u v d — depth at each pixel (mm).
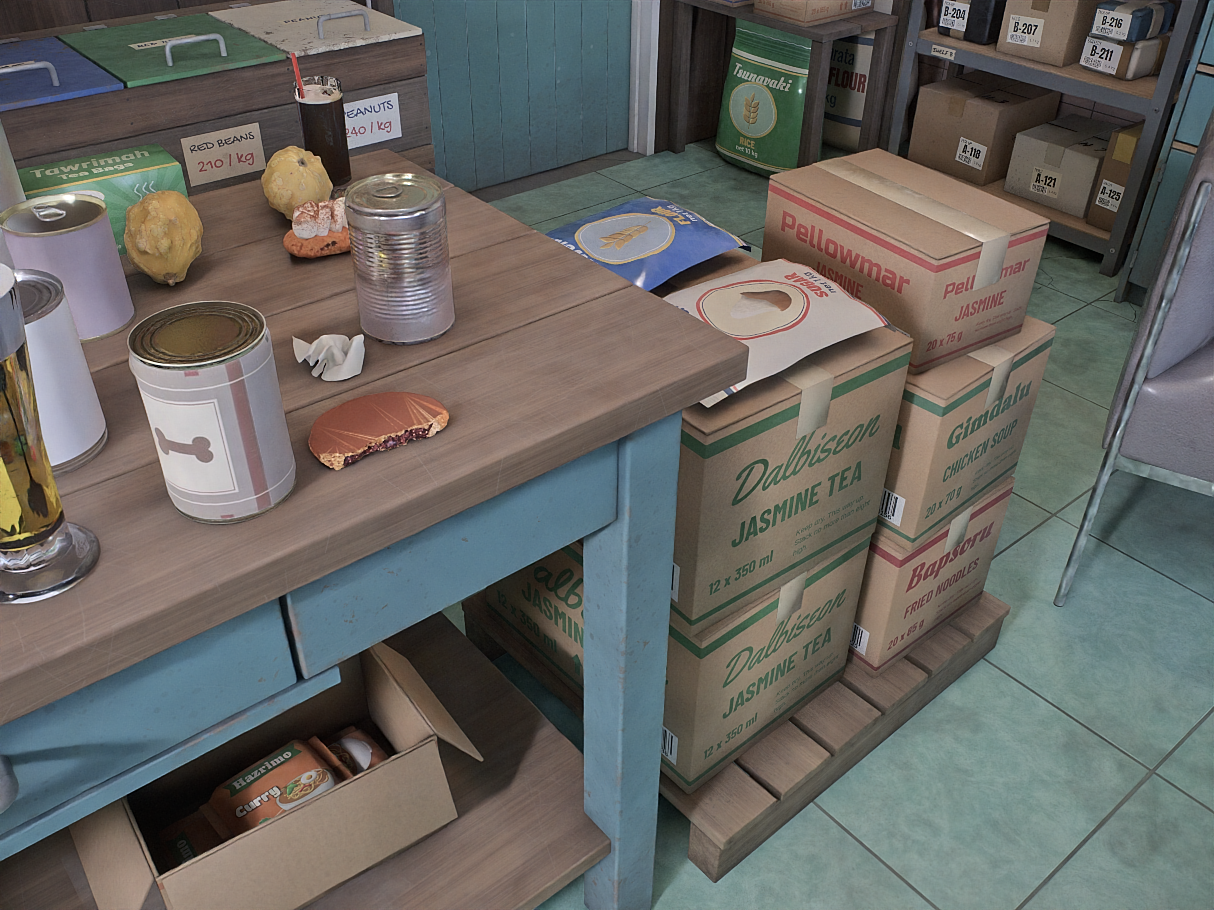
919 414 1252
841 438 1164
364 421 732
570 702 1445
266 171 982
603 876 1222
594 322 872
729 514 1099
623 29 3174
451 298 852
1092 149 2749
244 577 627
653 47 3178
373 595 759
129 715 671
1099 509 1951
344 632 757
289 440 680
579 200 3070
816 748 1388
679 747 1296
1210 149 1390
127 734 677
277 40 2065
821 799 1435
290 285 917
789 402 1069
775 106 3079
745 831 1303
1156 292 1421
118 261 837
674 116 3322
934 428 1244
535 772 1237
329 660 760
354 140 2181
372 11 2254
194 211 913
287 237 949
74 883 1116
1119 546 1867
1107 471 1580
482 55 2908
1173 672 1630
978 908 1310
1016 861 1363
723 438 1029
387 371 806
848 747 1426
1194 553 1855
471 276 936
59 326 660
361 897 1108
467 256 968
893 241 1210
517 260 963
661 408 808
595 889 1256
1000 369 1286
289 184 967
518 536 831
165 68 1909
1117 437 1545
